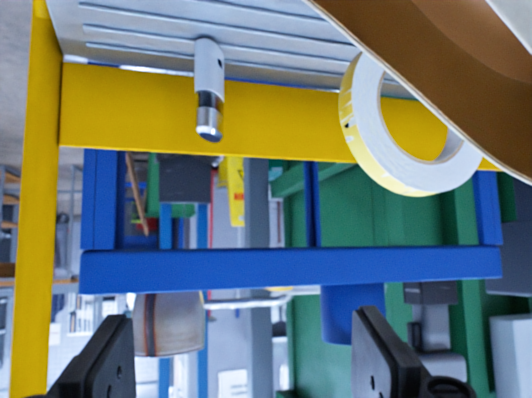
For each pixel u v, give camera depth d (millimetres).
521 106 229
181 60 357
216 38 330
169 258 427
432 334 565
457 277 531
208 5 283
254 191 2010
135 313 507
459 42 220
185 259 432
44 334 317
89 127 351
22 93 2194
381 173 295
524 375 1165
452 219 1300
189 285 429
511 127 225
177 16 300
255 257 455
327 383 1553
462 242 1276
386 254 505
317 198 1115
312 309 1695
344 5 203
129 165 3120
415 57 211
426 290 565
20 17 1540
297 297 1850
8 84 2085
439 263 526
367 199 1318
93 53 347
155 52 345
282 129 405
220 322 3685
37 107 334
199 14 298
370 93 295
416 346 564
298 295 1840
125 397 128
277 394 1860
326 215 1593
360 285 512
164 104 373
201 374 1629
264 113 402
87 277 402
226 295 3734
